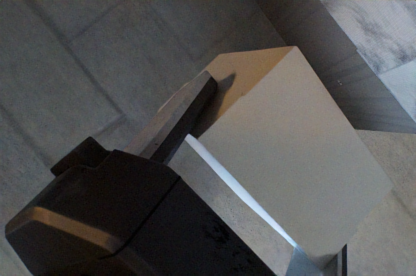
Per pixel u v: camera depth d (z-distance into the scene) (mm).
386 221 525
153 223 76
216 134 119
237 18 495
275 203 132
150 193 79
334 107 134
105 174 83
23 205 489
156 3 487
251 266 91
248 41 498
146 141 103
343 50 321
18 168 486
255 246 514
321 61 376
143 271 72
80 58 484
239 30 496
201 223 85
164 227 78
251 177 127
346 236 147
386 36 253
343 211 146
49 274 92
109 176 82
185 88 140
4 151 484
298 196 135
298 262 159
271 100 124
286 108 127
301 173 134
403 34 237
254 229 513
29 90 482
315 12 318
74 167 85
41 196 82
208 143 119
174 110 113
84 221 73
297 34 382
